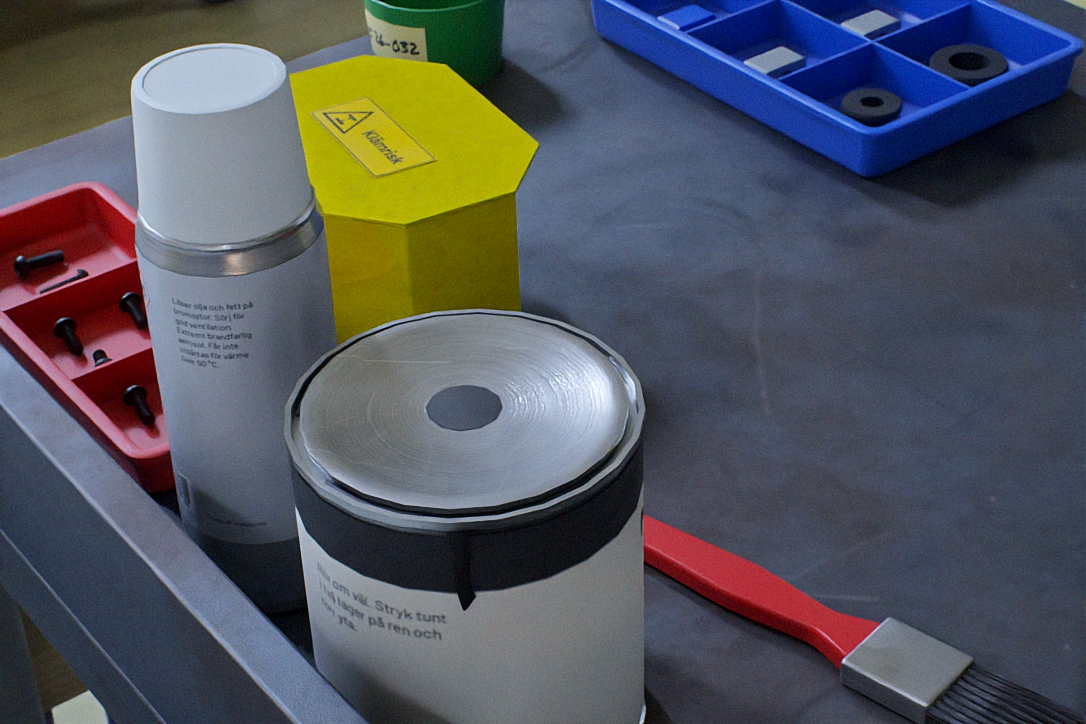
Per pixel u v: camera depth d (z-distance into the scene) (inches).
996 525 30.65
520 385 25.18
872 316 35.38
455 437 24.34
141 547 25.95
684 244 37.53
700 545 29.92
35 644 45.93
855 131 38.54
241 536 28.64
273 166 25.85
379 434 24.44
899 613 29.12
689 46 41.78
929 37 42.82
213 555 29.07
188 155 25.41
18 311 35.09
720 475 31.86
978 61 42.11
